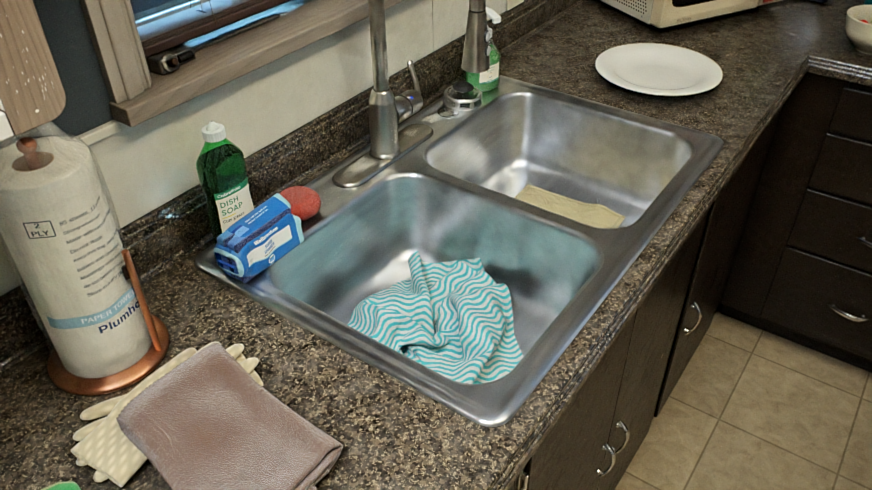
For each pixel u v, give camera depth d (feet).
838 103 5.641
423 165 4.281
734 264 6.952
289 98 3.962
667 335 5.011
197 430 2.568
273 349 3.108
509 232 4.007
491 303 3.898
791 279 6.643
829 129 5.779
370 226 4.196
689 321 5.667
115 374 2.953
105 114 3.101
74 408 2.860
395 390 2.921
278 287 3.656
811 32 5.906
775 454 6.210
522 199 5.021
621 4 6.111
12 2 1.740
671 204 3.923
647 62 5.385
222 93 3.563
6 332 3.003
